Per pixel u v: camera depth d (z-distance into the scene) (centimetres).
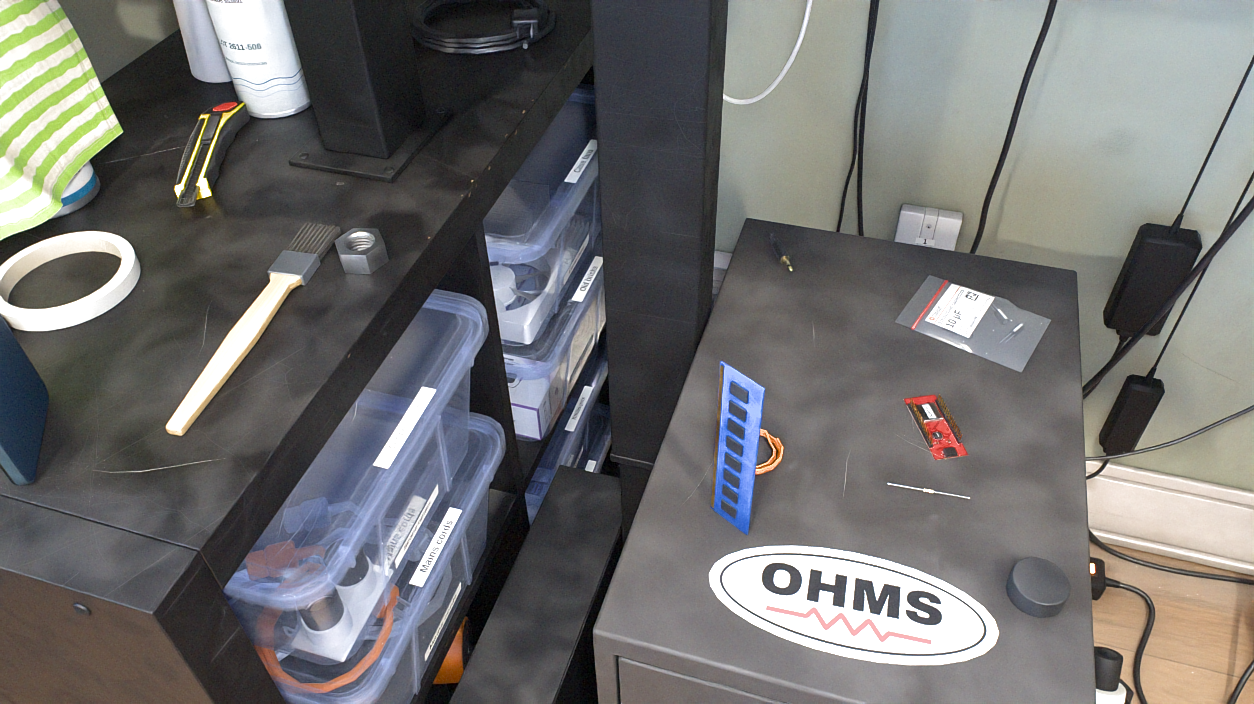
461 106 80.2
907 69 101.8
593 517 100.6
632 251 68.6
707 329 74.2
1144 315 103.9
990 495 62.0
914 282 77.7
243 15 73.1
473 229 73.2
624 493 89.8
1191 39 91.4
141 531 49.2
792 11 101.3
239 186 72.2
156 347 59.3
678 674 56.1
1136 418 114.0
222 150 74.5
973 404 67.8
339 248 63.6
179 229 68.3
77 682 57.3
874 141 108.6
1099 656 89.5
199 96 82.4
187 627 48.5
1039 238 110.6
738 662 53.9
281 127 78.3
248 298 62.6
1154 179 101.7
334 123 72.3
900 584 57.2
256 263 65.2
